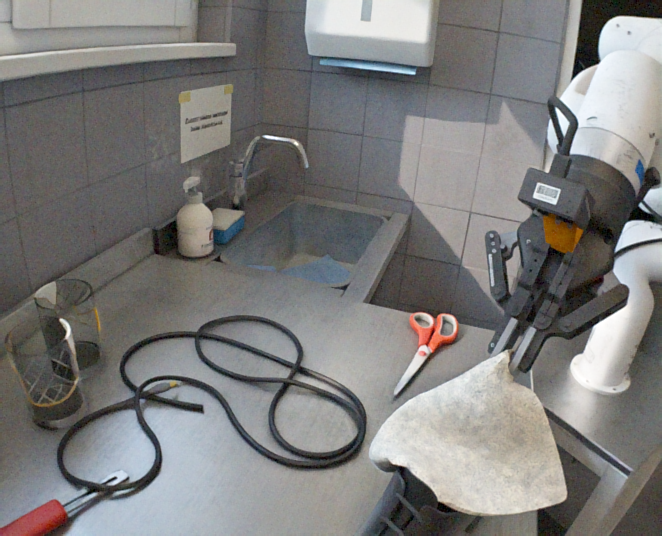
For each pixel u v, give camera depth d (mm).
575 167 339
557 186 278
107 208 759
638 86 336
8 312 554
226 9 990
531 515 410
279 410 533
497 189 1161
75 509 362
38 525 328
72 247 692
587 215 290
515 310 345
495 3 990
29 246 601
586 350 818
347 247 1271
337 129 1225
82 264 700
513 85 1053
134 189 821
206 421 503
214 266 887
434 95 1120
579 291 337
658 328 1847
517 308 345
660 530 1258
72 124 636
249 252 1048
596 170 328
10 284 575
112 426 473
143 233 828
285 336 670
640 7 2518
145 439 465
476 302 1293
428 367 630
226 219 1000
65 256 679
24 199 576
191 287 769
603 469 653
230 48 993
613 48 563
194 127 967
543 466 325
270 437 493
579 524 696
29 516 333
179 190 967
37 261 622
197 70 926
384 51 1011
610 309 313
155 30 877
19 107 530
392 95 1150
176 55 815
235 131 1148
